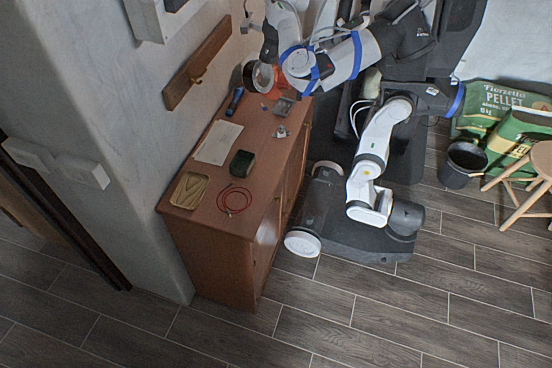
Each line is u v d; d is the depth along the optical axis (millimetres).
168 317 1762
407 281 1886
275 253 1870
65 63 675
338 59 886
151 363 1634
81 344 1683
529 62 2270
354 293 1843
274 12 967
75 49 686
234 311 1782
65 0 637
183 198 1172
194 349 1673
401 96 1231
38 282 1867
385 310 1791
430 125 2626
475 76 2453
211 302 1809
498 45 2249
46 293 1831
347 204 1821
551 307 1806
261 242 1345
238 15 1402
